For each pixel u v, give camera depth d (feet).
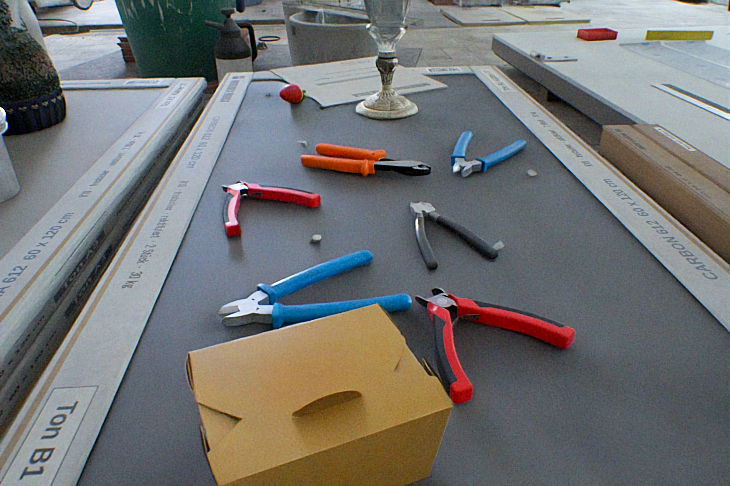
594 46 6.610
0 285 1.730
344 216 2.135
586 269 1.796
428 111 3.276
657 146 2.544
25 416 1.270
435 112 3.258
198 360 1.132
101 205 2.214
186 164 2.569
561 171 2.485
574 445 1.200
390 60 3.114
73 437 1.216
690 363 1.415
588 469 1.148
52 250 1.910
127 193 2.480
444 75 4.016
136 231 2.020
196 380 1.084
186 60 6.809
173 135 3.259
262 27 10.998
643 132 2.716
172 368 1.422
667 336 1.506
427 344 1.490
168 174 2.470
